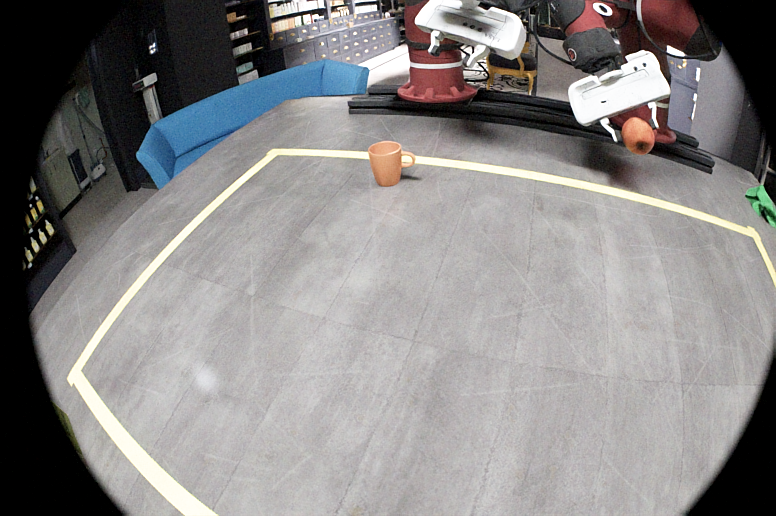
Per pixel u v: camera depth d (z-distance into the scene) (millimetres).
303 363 352
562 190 560
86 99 2950
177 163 1883
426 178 610
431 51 530
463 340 361
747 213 488
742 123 1096
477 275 429
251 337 379
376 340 370
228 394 321
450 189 578
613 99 469
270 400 318
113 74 2055
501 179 594
